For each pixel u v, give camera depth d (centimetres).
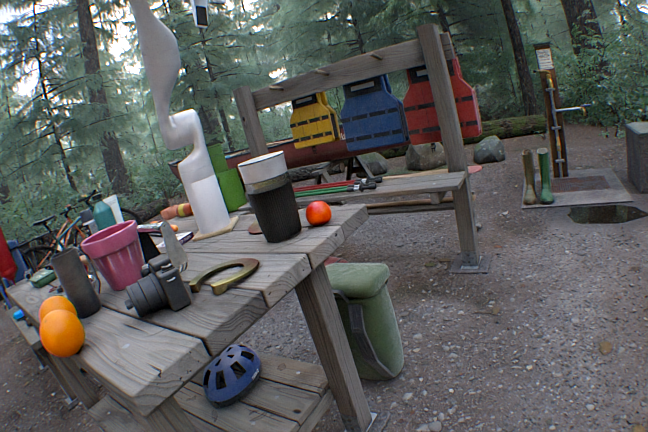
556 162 285.9
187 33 1068.1
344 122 217.4
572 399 95.1
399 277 211.0
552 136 282.5
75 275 59.1
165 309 56.9
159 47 72.0
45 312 50.6
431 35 159.5
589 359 107.5
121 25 1216.9
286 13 1526.7
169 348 44.4
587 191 245.1
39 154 746.7
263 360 126.0
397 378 132.9
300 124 233.1
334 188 202.7
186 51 926.0
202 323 49.4
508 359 124.2
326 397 105.3
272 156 69.7
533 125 496.7
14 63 786.0
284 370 117.9
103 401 115.6
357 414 106.5
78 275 59.6
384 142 208.8
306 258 65.5
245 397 108.0
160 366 40.6
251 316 53.5
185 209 308.6
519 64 507.9
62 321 44.7
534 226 222.0
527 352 123.7
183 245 93.6
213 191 93.6
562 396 98.2
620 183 239.6
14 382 177.3
